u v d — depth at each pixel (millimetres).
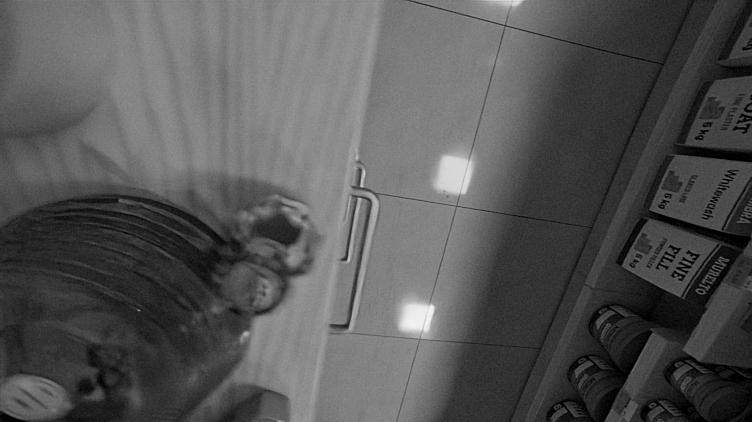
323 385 1371
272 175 177
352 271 1206
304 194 183
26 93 121
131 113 160
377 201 307
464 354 1399
